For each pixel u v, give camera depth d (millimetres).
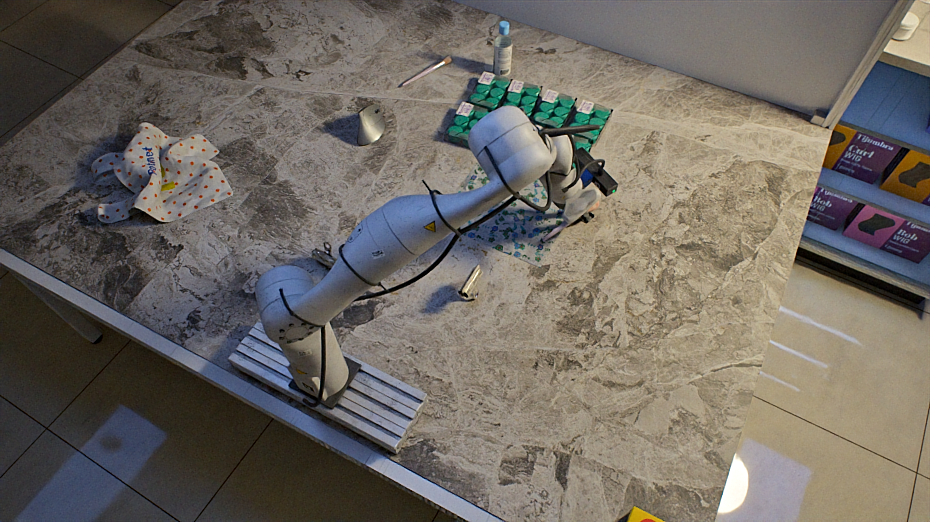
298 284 976
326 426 1239
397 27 1898
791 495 1873
